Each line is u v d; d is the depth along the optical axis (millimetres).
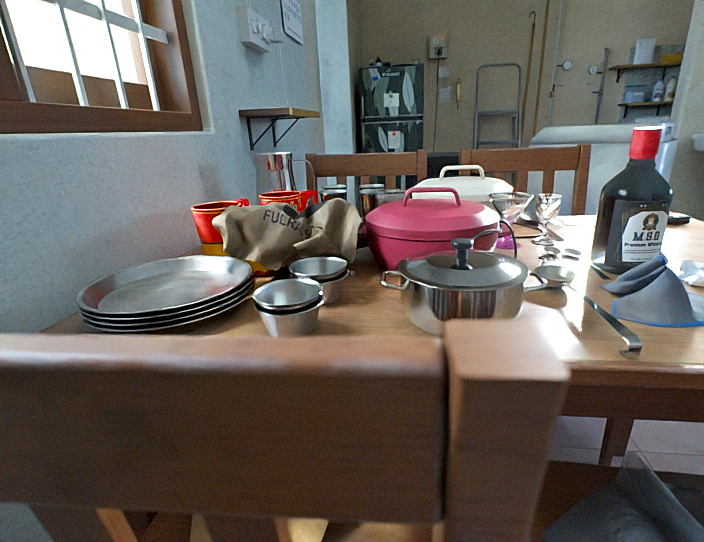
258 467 149
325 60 3217
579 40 3708
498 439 124
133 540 210
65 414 148
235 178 1182
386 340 144
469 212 658
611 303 546
